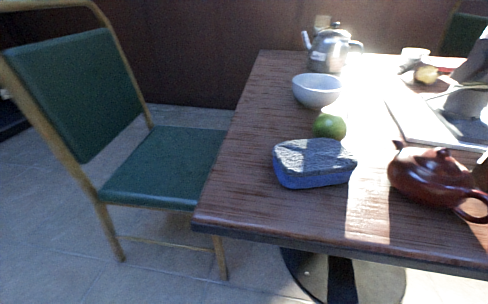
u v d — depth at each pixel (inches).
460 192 9.50
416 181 10.10
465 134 14.53
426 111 18.09
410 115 17.50
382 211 10.44
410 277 34.70
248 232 9.92
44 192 48.67
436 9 54.63
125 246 38.61
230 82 75.62
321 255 36.39
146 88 82.99
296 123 17.22
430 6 54.50
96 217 43.45
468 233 9.52
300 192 11.39
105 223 29.27
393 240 9.24
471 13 53.91
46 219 43.01
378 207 10.63
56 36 76.94
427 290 33.21
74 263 36.19
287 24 62.28
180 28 68.04
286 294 32.68
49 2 21.53
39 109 20.38
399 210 10.49
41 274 34.78
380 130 16.43
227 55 70.38
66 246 38.56
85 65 24.85
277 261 36.62
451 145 14.44
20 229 41.21
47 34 77.10
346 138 15.53
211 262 36.44
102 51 27.31
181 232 40.88
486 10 53.11
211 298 32.21
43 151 60.80
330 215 10.24
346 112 18.80
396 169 10.93
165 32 69.55
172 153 31.56
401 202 10.89
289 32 63.38
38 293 32.62
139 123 73.62
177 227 41.73
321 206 10.66
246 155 13.89
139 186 26.28
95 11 27.36
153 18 67.70
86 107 24.83
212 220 10.07
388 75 26.92
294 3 59.07
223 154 13.96
